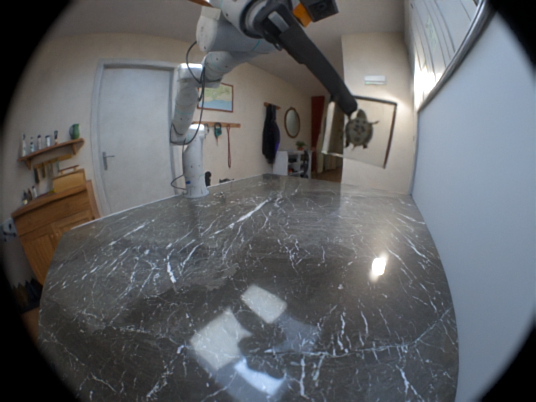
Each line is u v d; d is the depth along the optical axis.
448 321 0.150
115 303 0.194
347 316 0.236
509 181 0.089
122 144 1.208
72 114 0.604
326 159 6.417
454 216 0.299
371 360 0.145
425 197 0.614
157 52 1.119
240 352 0.177
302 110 3.982
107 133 1.033
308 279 0.337
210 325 0.217
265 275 0.350
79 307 0.130
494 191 0.133
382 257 0.386
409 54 0.965
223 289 0.302
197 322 0.218
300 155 3.561
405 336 0.165
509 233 0.079
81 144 0.783
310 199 0.869
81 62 0.443
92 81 0.663
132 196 1.408
